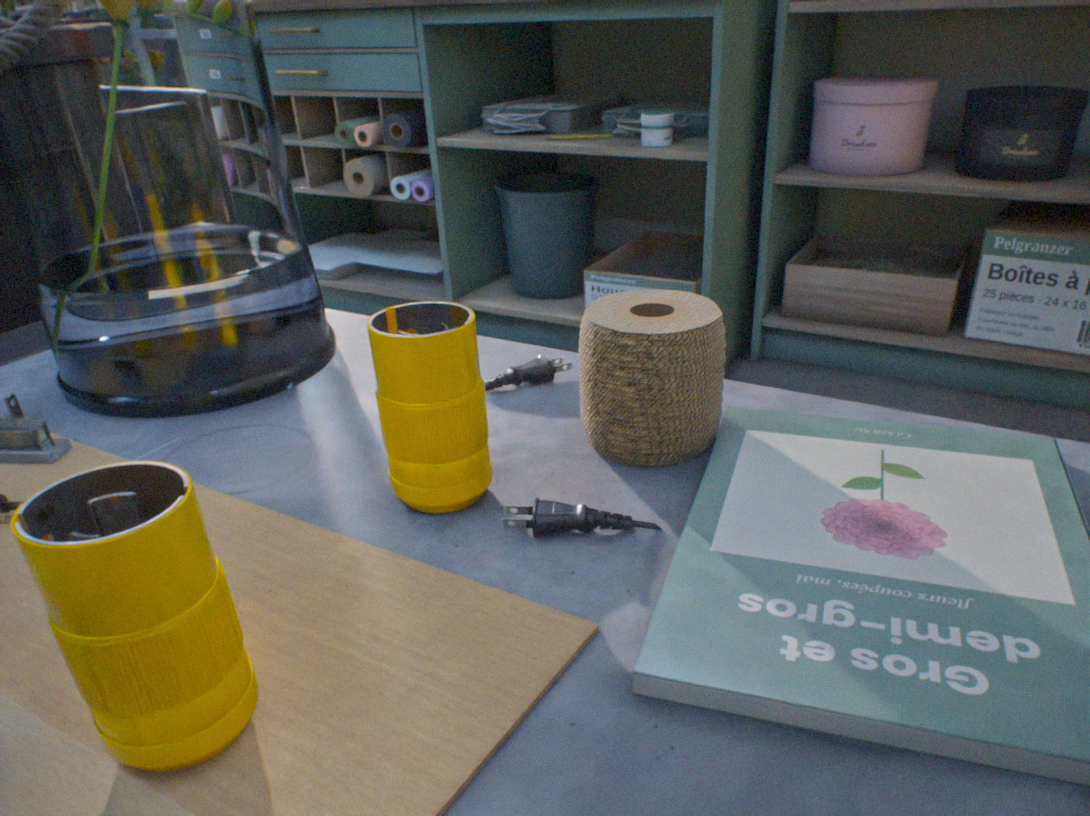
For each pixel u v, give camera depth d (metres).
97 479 0.284
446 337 0.392
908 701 0.300
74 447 0.519
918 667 0.314
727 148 1.784
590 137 1.966
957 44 1.937
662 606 0.351
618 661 0.340
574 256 2.204
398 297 2.376
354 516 0.443
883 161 1.824
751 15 1.731
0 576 0.403
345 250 2.636
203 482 0.481
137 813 0.282
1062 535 0.383
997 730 0.287
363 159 2.192
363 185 2.213
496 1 1.802
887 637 0.329
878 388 1.953
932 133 2.044
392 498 0.457
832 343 2.034
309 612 0.370
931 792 0.280
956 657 0.318
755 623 0.339
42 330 0.721
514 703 0.318
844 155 1.844
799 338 2.070
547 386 0.577
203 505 0.453
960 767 0.288
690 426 0.462
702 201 2.394
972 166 1.772
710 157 1.751
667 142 1.838
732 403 0.542
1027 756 0.281
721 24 1.624
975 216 2.080
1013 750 0.281
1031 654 0.318
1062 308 1.765
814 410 0.528
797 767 0.291
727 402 0.543
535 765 0.296
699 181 2.371
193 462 0.502
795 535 0.391
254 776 0.293
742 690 0.308
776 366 2.087
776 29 1.750
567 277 2.226
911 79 1.844
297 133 2.415
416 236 2.749
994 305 1.834
